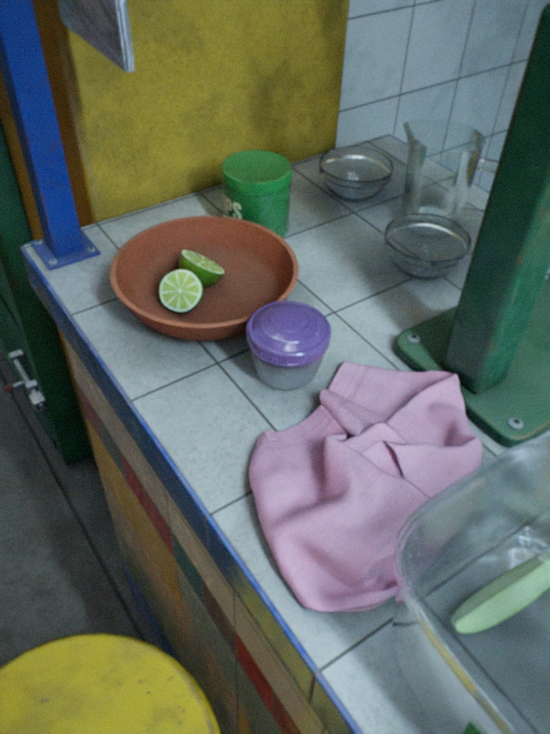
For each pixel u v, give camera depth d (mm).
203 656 970
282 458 569
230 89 848
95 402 917
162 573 995
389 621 483
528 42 1326
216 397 638
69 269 778
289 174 784
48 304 791
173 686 733
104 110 770
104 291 750
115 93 766
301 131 956
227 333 656
